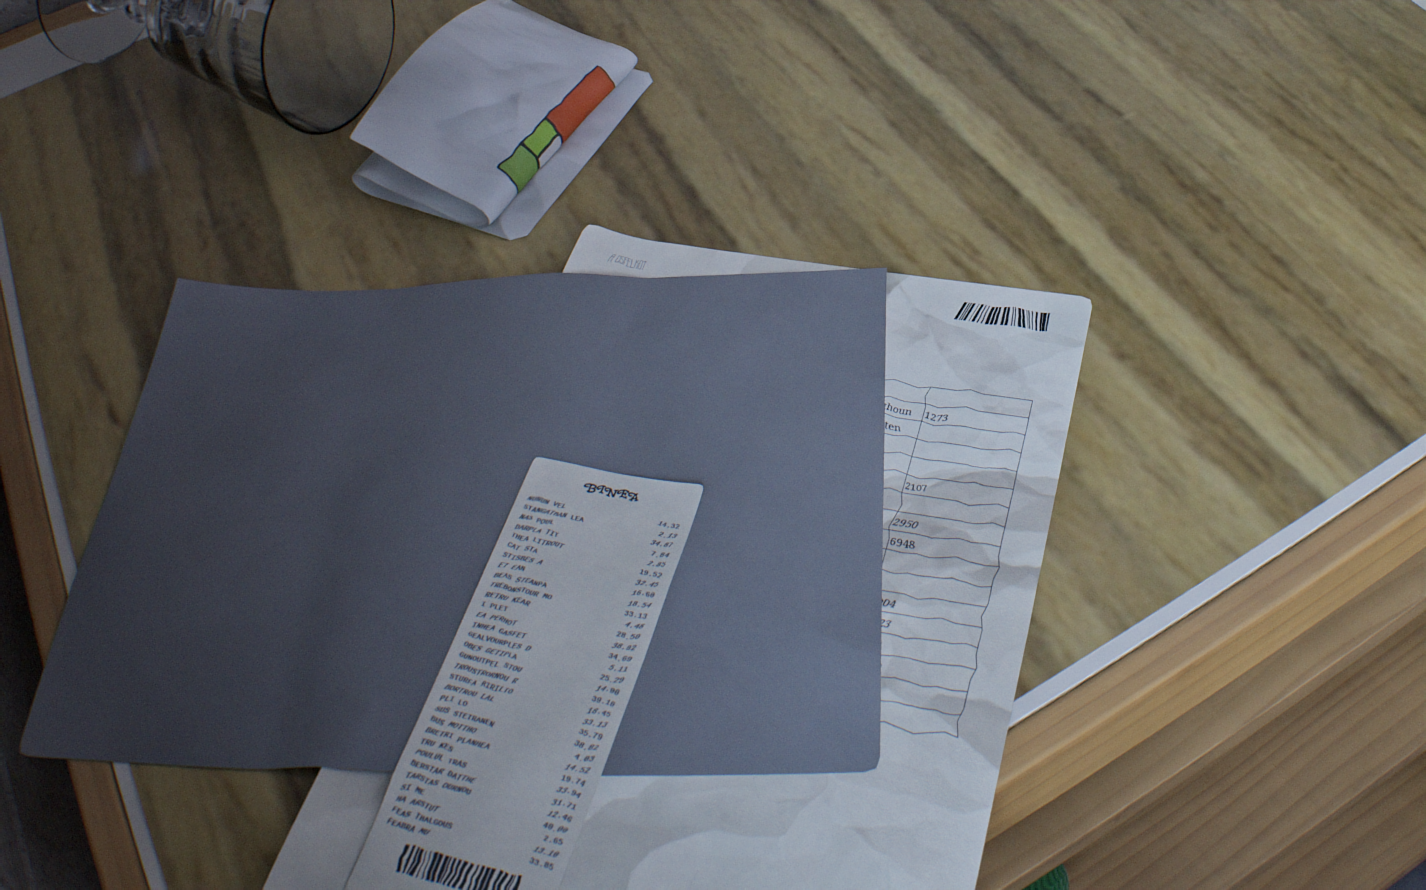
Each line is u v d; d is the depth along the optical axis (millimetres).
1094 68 701
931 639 492
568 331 589
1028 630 495
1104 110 680
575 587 508
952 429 555
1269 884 1159
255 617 501
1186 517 525
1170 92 687
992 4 738
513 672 484
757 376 575
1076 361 577
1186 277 606
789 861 439
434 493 535
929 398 566
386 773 459
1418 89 683
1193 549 515
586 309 598
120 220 649
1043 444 549
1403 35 711
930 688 479
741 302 603
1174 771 729
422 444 552
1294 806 959
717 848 442
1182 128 669
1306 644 776
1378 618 785
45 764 578
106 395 575
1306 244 616
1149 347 581
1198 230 624
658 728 471
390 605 501
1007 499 532
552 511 530
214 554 520
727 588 508
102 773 457
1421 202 631
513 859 438
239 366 585
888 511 530
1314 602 516
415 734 467
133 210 653
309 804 447
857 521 527
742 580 510
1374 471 536
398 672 482
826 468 544
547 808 451
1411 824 1188
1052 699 478
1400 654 1036
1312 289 599
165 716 472
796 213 640
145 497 538
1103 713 473
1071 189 644
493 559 514
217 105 705
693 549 519
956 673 483
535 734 468
